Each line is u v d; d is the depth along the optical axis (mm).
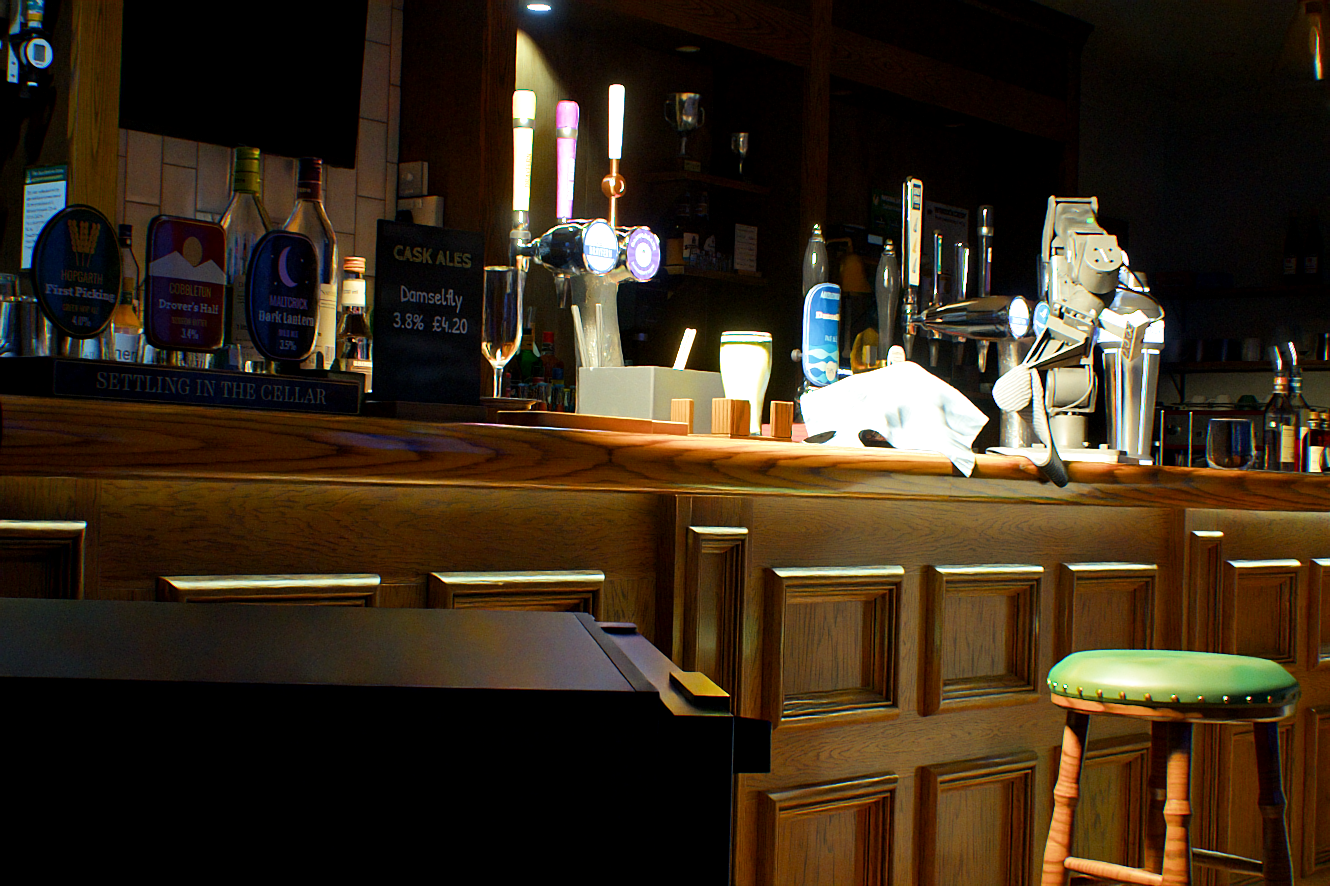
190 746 951
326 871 955
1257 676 2764
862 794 3038
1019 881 3397
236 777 952
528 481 2364
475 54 5420
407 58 5578
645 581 2679
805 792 2923
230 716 952
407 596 2361
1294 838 4259
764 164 6562
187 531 2126
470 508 2437
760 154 6573
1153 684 2740
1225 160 8946
